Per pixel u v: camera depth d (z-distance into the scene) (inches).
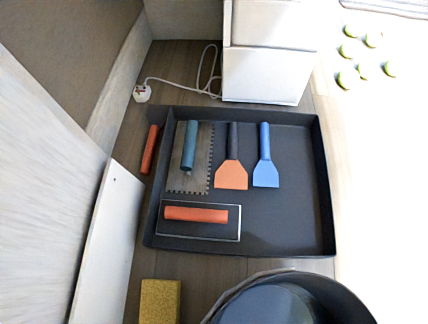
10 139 8.79
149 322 14.14
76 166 13.44
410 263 16.79
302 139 22.81
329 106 24.98
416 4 37.65
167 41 30.98
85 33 16.76
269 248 18.02
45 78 13.20
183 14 27.49
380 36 28.41
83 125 18.17
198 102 25.40
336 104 25.13
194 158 21.90
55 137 11.59
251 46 18.09
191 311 15.95
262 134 22.13
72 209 12.99
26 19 11.06
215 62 28.34
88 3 16.43
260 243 18.24
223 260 17.79
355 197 19.89
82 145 14.00
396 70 25.91
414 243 17.56
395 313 15.10
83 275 12.24
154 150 22.65
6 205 8.59
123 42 23.73
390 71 26.55
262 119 23.11
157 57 29.33
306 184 20.54
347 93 25.97
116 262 15.64
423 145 22.38
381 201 19.58
